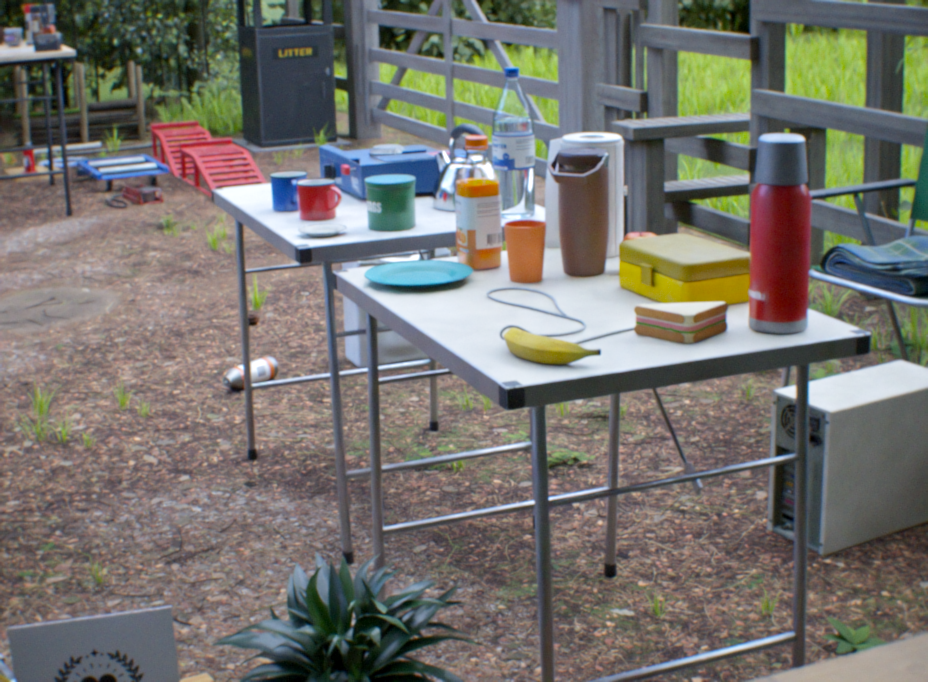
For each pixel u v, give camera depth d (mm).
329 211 3167
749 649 2307
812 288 5127
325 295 3013
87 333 5034
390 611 2054
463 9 15276
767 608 2873
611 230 2721
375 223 3033
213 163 8514
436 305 2425
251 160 7917
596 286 2524
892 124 4504
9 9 10883
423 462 3166
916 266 3555
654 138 5326
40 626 2203
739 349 2131
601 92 6314
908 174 7459
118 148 9454
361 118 9556
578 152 2551
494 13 16837
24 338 5002
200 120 10068
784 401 3141
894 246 3814
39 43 7015
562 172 2557
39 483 3641
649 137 5316
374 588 2063
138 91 9835
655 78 5937
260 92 9154
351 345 4603
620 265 2493
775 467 3202
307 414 4128
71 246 6512
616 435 2945
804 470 2276
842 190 3833
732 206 6759
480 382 2070
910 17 4345
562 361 2065
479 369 2070
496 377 2029
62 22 11066
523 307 2393
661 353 2121
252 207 3349
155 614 2254
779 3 4982
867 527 3159
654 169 5373
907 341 4627
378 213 3022
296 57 9185
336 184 3530
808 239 2179
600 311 2360
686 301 2337
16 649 2197
